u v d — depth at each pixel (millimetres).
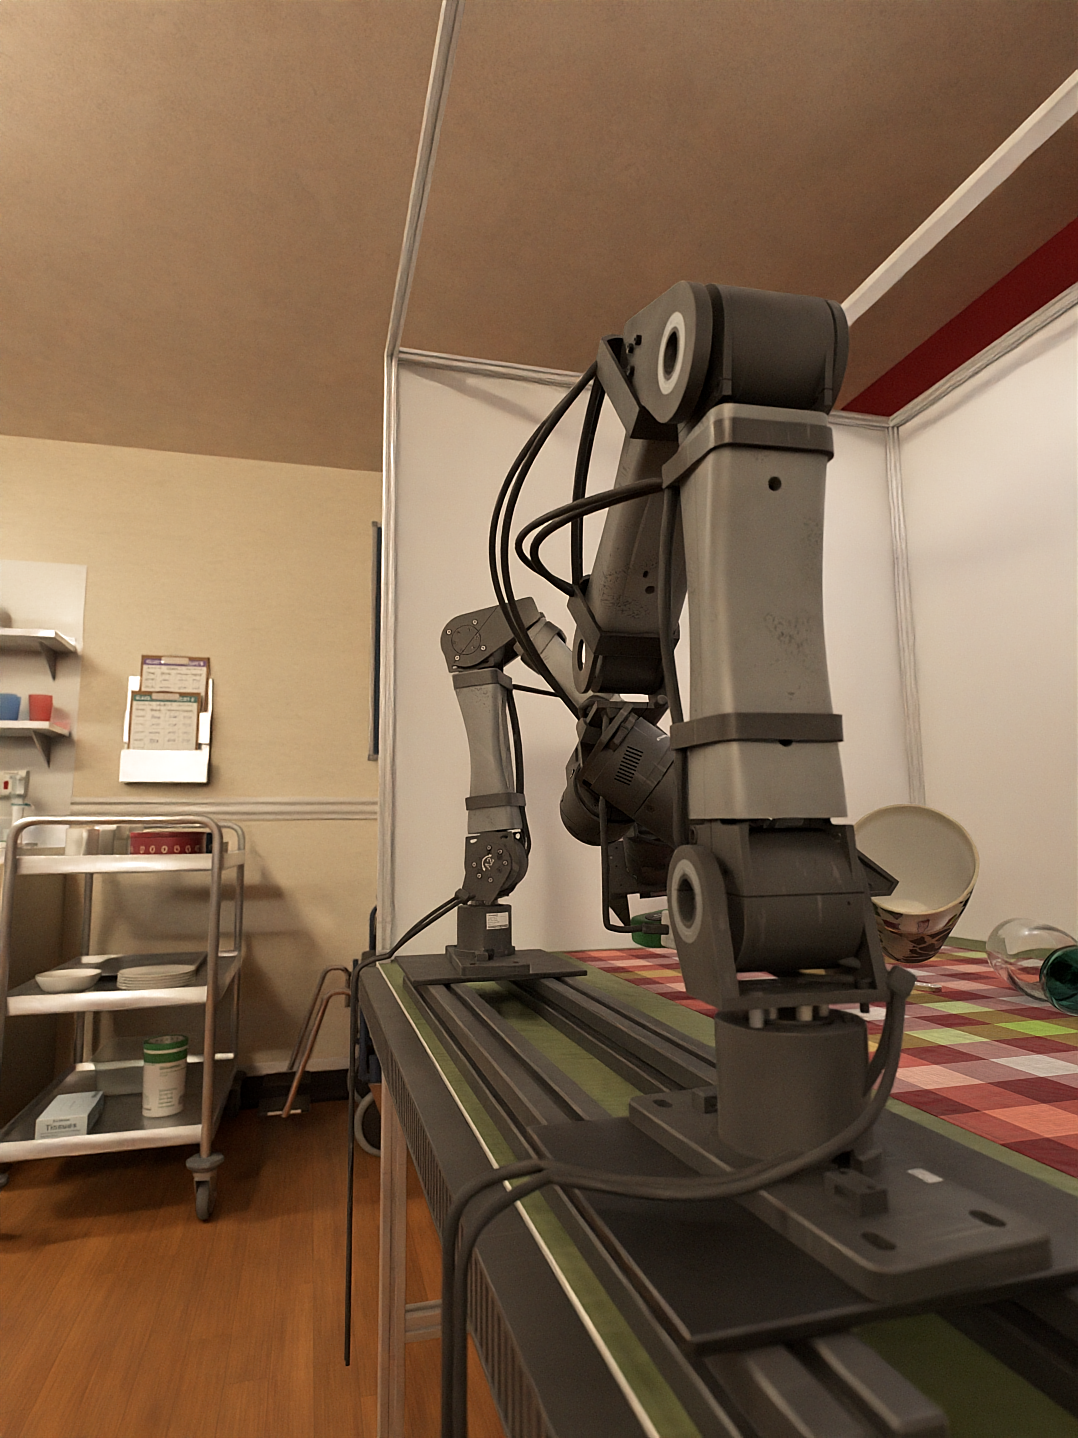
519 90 1642
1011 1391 289
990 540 1488
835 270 2178
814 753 379
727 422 385
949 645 1577
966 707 1532
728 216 1983
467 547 1466
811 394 403
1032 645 1396
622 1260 295
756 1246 298
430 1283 1744
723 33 1530
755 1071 342
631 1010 731
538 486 1518
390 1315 1237
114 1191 2221
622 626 576
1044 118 1008
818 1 1473
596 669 625
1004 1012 891
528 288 2235
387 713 1375
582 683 621
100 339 2439
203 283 2200
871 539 1698
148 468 3119
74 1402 1386
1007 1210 301
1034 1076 657
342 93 1644
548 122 1716
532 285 2223
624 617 571
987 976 1113
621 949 1421
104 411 2847
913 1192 317
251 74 1601
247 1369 1467
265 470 3231
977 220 2006
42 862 2057
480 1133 548
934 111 1701
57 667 2946
